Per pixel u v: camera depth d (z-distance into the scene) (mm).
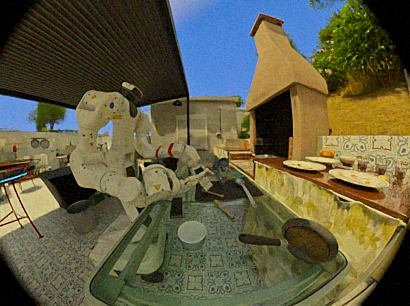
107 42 708
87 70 970
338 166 300
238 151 1836
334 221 151
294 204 358
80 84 1147
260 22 909
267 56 987
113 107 346
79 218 670
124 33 701
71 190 856
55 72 601
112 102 328
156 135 3366
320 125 666
